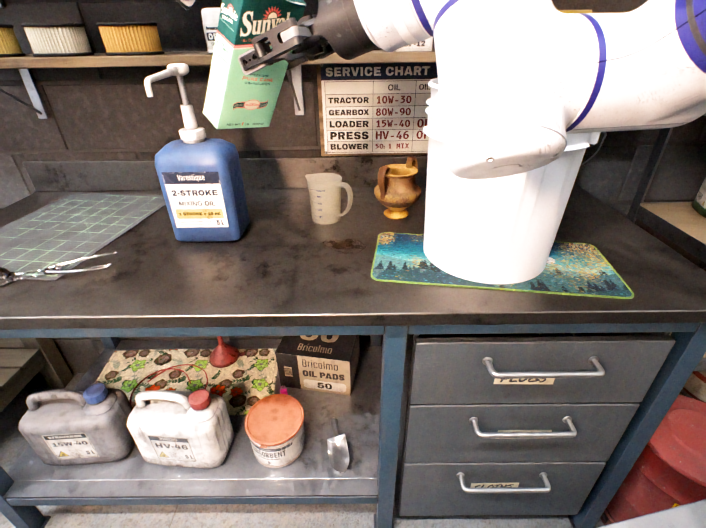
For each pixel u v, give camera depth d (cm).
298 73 108.2
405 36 38.4
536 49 29.4
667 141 117.0
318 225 100.7
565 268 80.3
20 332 74.3
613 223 99.3
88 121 116.4
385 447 93.3
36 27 84.6
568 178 66.1
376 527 116.7
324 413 127.5
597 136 63.8
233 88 48.5
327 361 126.4
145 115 115.5
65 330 74.0
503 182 64.3
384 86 110.1
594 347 77.1
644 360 79.0
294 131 117.9
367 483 107.4
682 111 33.3
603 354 78.2
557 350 77.6
